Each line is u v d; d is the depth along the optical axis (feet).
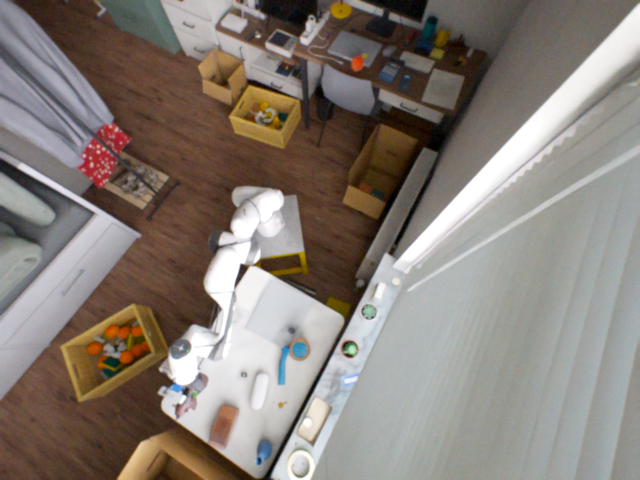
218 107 8.983
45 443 6.128
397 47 6.294
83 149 5.762
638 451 0.568
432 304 2.204
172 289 7.133
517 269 1.273
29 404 6.373
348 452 2.324
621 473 0.564
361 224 7.596
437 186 4.017
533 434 0.772
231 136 8.610
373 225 7.580
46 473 5.958
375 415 2.154
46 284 5.960
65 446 6.099
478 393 1.111
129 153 8.485
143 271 7.299
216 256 3.419
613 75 1.225
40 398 6.405
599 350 0.754
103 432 6.161
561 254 1.064
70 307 6.744
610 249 0.854
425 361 1.748
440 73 6.022
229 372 4.291
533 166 1.686
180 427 4.539
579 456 0.638
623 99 1.202
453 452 1.057
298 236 5.447
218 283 3.333
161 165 8.327
